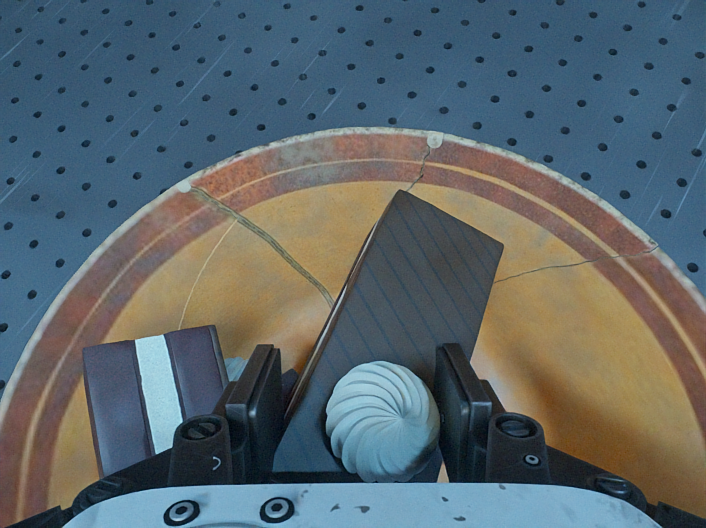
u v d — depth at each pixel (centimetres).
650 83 30.6
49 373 17.4
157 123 32.5
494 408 12.3
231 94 32.8
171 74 33.9
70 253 29.5
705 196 27.7
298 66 33.3
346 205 21.2
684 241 26.9
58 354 17.6
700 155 28.8
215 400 15.2
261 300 24.3
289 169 19.5
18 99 34.5
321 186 20.3
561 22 32.9
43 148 32.5
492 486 7.7
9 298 28.8
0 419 16.1
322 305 26.2
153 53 34.7
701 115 29.6
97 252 17.8
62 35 36.0
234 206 19.9
